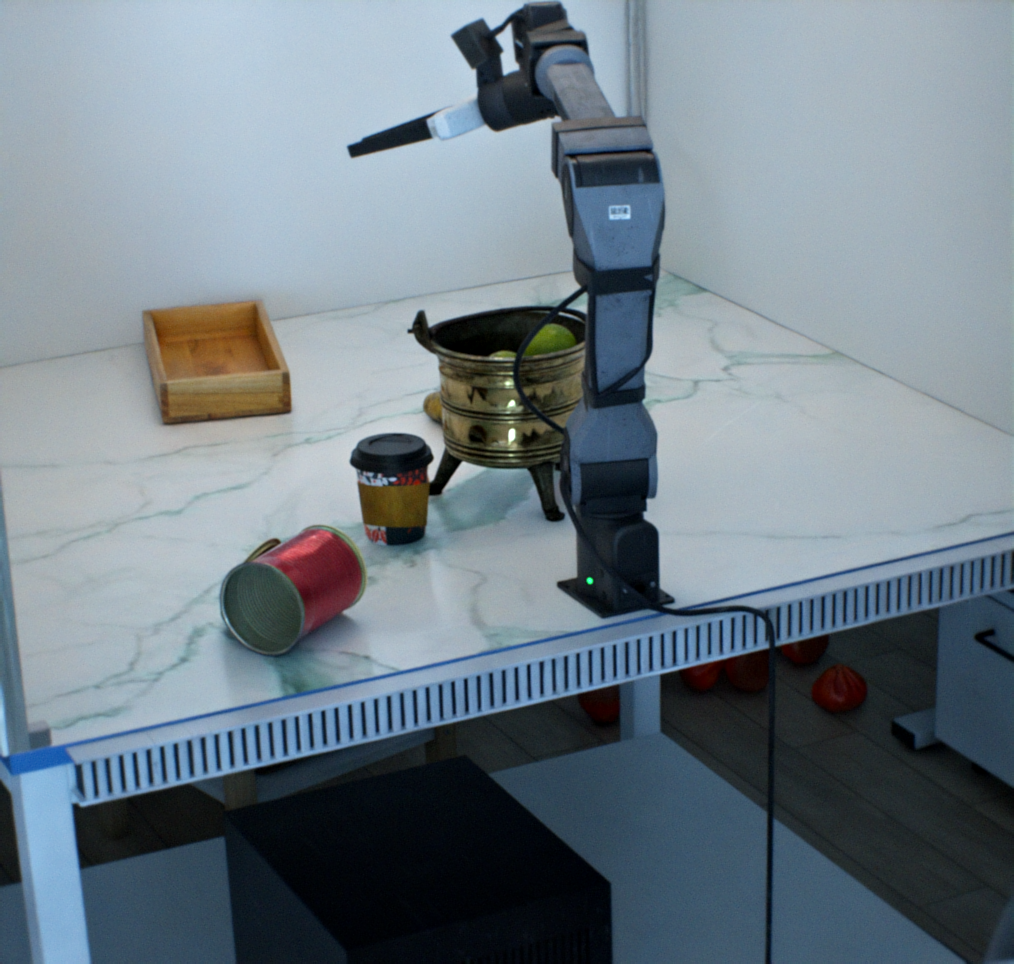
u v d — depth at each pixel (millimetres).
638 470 2495
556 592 2565
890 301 3121
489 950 2877
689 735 4378
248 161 3369
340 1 3357
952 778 4191
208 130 3332
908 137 3020
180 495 2850
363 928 2842
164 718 2323
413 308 3481
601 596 2524
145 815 4163
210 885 3456
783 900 3370
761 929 3303
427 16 3416
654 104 3553
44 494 2867
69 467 2946
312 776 3839
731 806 3623
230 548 2700
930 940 3257
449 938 2849
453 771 3194
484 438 2731
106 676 2411
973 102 2890
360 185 3448
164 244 3353
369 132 3430
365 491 2679
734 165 3392
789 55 3220
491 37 2683
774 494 2796
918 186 3021
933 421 2998
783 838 3529
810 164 3225
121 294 3347
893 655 4647
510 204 3552
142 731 2306
